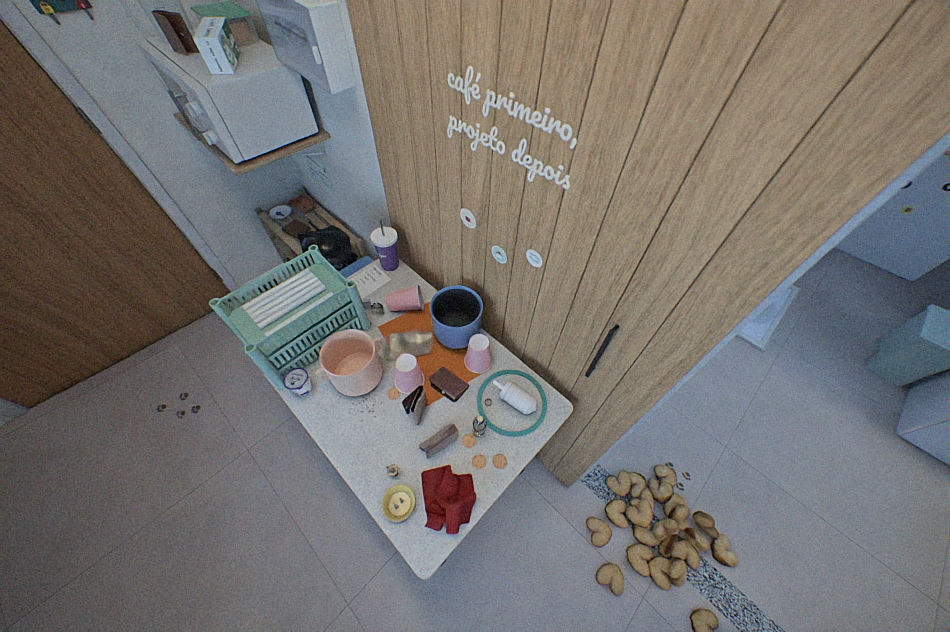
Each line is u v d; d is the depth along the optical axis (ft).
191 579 4.873
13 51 4.029
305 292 3.766
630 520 5.449
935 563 5.377
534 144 2.420
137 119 4.920
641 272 2.401
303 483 5.548
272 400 6.259
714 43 1.509
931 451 6.185
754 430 6.319
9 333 5.321
